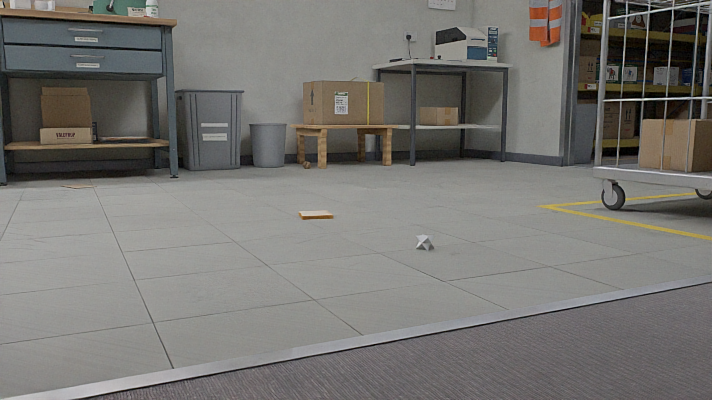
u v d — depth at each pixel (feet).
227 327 3.418
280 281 4.360
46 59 10.142
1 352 3.058
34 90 12.254
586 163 14.907
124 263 4.884
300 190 9.579
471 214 7.288
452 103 16.674
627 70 17.388
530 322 3.500
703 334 3.310
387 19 15.479
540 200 8.470
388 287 4.211
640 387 2.667
